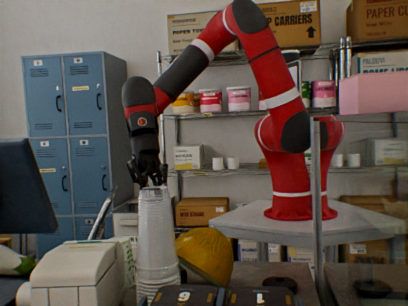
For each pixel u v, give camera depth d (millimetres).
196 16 2669
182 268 972
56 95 2826
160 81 1250
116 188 2222
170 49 2720
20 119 3383
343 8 2917
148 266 798
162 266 798
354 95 771
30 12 3292
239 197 3147
